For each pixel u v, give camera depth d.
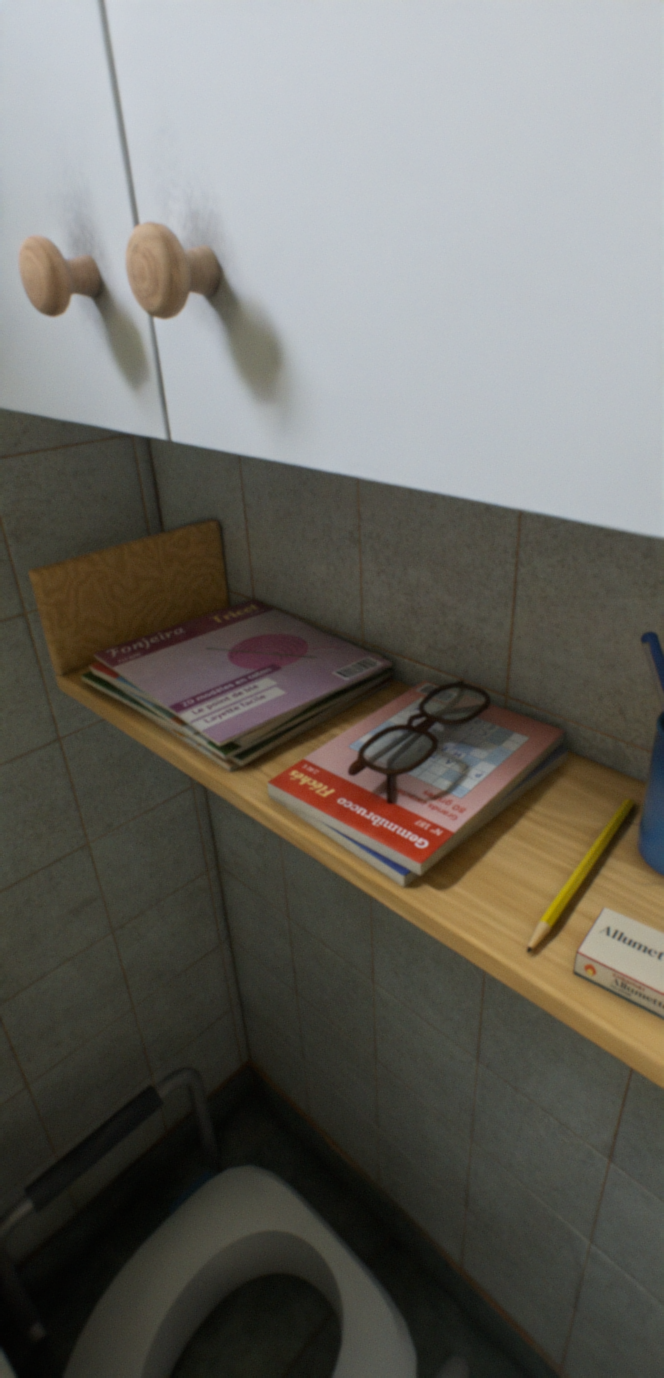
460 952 0.398
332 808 0.456
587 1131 0.699
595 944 0.362
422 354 0.242
